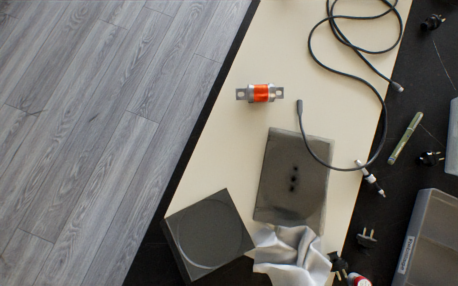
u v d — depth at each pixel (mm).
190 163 526
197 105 1344
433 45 607
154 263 486
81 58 1387
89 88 1350
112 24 1439
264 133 544
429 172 539
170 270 484
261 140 541
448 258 498
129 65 1385
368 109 563
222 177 521
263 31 600
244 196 514
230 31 1448
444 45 608
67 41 1408
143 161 1271
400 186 530
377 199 523
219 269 486
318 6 619
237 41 596
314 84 573
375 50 596
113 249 1177
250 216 506
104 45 1408
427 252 500
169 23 1449
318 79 576
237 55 584
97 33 1424
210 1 1489
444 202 522
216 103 557
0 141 1275
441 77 589
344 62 587
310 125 551
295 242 495
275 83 571
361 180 531
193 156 529
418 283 487
